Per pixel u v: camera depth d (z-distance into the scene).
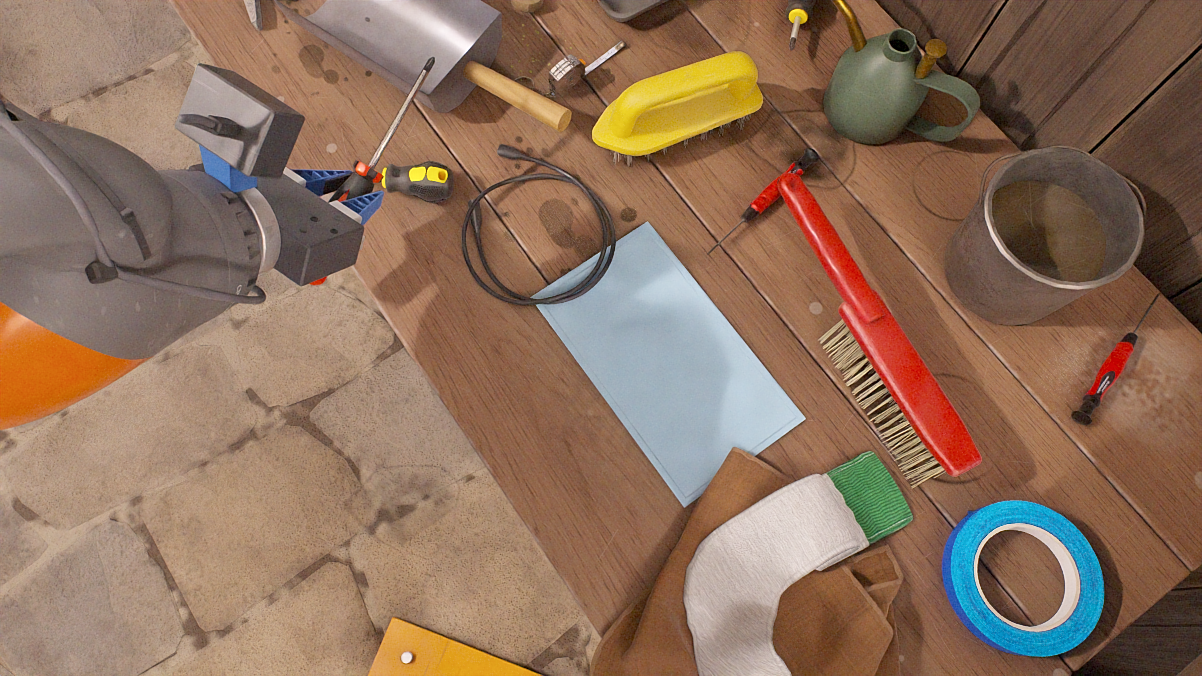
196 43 1.880
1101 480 0.756
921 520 0.744
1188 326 0.802
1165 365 0.790
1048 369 0.787
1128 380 0.785
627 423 0.763
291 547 1.551
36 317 0.466
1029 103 0.833
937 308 0.804
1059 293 0.712
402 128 0.857
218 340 1.672
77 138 0.489
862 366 0.786
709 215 0.831
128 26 1.885
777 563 0.714
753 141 0.857
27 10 1.894
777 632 0.698
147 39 1.876
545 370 0.781
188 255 0.544
